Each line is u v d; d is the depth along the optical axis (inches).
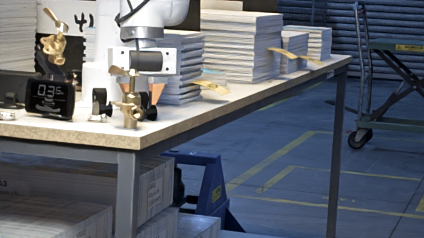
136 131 70.60
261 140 296.43
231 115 92.08
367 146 296.37
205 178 166.05
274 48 110.38
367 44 299.87
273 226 196.43
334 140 150.85
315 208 213.66
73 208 87.06
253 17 103.46
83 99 82.04
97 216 86.27
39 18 94.77
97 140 69.43
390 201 224.57
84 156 70.40
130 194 69.75
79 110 79.13
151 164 97.81
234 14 105.89
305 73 119.19
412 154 287.05
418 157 282.72
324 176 248.35
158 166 97.57
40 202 88.58
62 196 92.24
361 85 287.10
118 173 69.80
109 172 92.74
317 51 136.26
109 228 89.05
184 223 112.02
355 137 289.23
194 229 109.80
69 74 90.47
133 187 69.69
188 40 86.18
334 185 151.65
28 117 74.19
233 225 176.07
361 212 212.46
